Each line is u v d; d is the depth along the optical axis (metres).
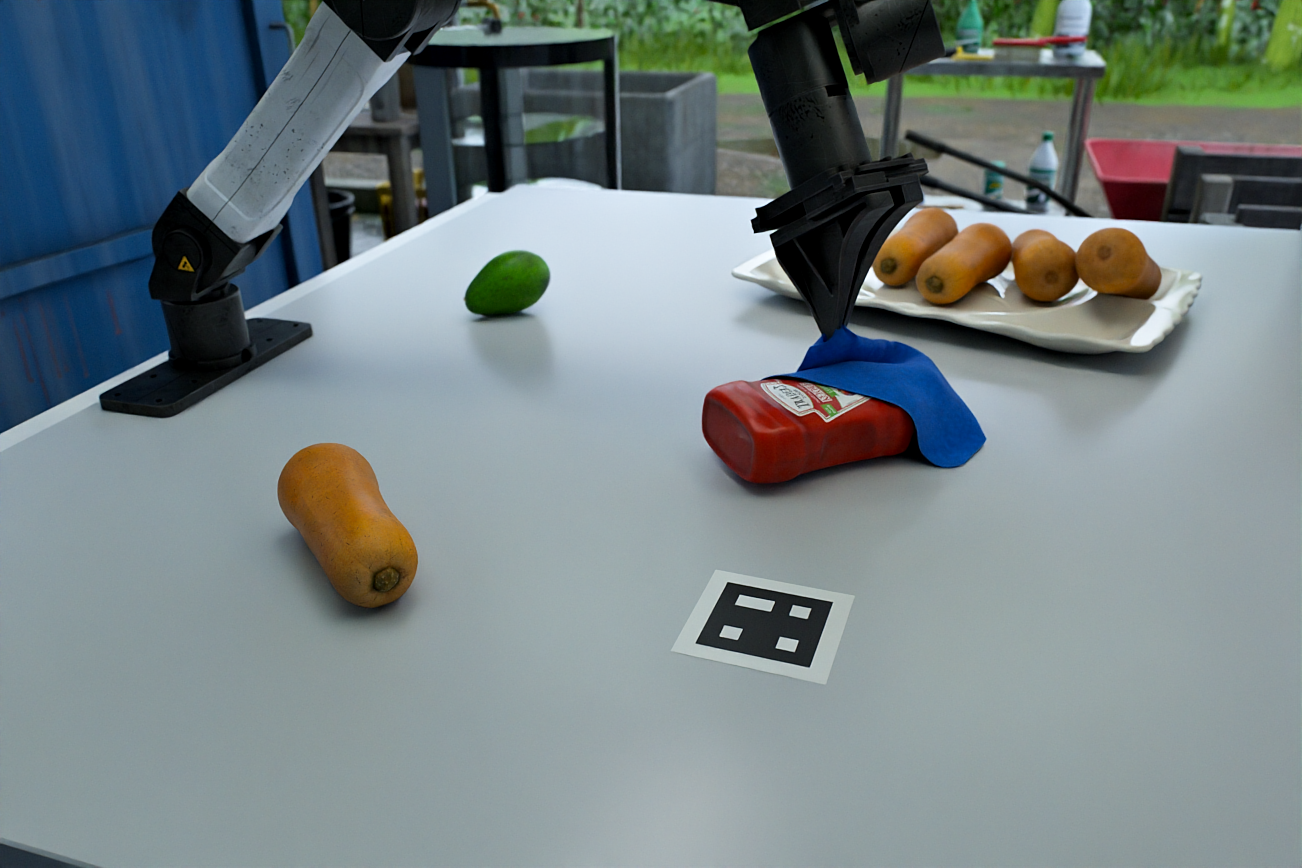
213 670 0.528
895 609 0.567
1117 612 0.562
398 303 1.051
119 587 0.597
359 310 1.033
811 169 0.682
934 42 0.660
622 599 0.579
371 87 0.758
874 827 0.430
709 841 0.424
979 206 3.757
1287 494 0.675
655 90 3.624
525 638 0.548
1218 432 0.759
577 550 0.626
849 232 0.673
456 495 0.689
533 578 0.599
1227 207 2.305
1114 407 0.801
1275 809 0.436
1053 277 0.951
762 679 0.516
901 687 0.509
